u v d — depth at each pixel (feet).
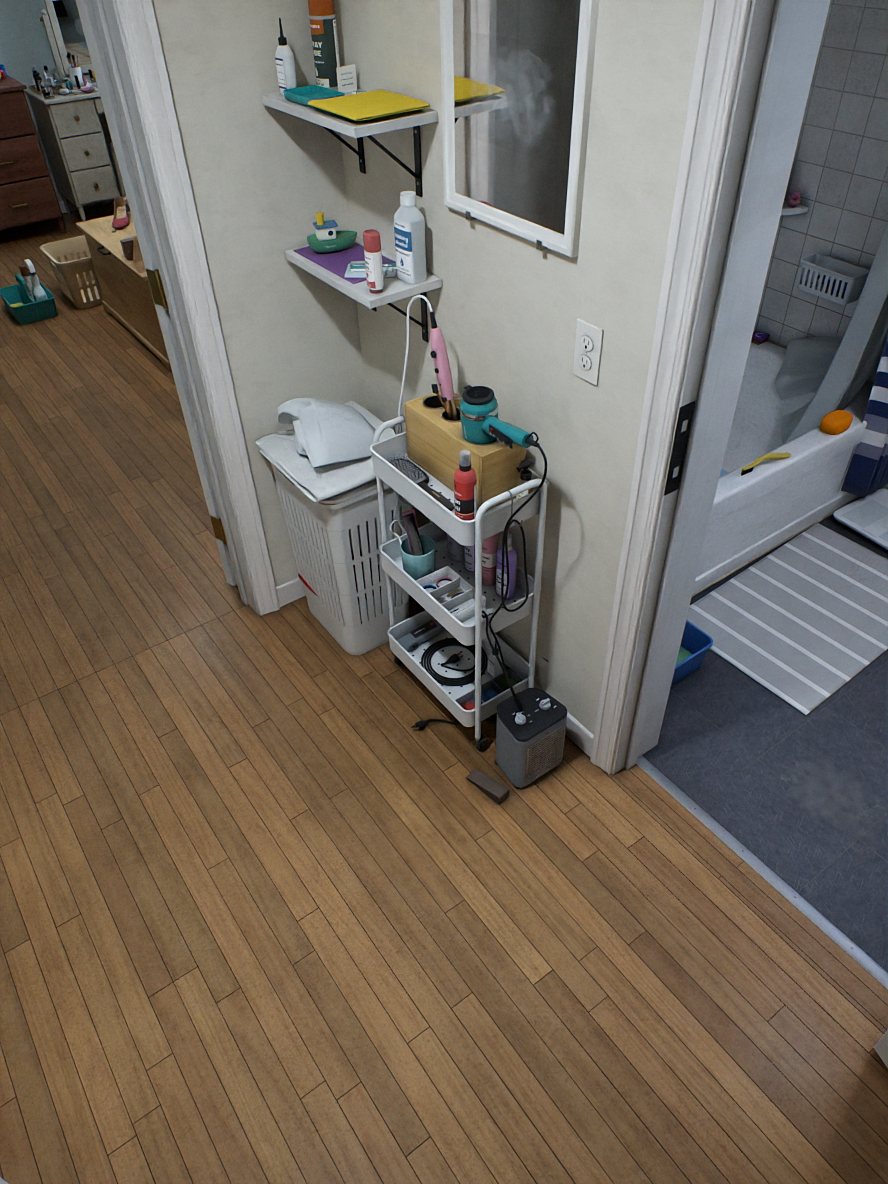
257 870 6.645
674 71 4.025
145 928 6.307
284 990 5.935
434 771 7.317
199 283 6.574
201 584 9.289
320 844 6.806
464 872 6.586
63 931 6.306
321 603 8.394
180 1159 5.179
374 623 8.238
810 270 9.500
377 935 6.221
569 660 7.057
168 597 9.138
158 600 9.106
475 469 6.002
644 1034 5.655
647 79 4.164
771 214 4.412
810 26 3.848
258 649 8.502
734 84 3.789
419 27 5.375
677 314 4.572
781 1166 5.072
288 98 5.871
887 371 8.821
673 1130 5.228
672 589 6.036
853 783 7.114
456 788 7.179
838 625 8.528
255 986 5.962
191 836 6.892
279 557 8.628
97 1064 5.601
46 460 11.309
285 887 6.529
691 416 4.980
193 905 6.437
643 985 5.898
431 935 6.210
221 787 7.248
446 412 6.316
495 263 5.718
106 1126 5.325
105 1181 5.103
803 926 6.189
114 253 12.915
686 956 6.044
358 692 8.031
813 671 8.065
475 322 6.186
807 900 6.340
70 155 17.522
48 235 18.192
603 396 5.375
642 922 6.243
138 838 6.891
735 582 9.064
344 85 6.020
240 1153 5.195
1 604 9.123
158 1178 5.107
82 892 6.542
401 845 6.780
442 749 7.495
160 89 5.698
